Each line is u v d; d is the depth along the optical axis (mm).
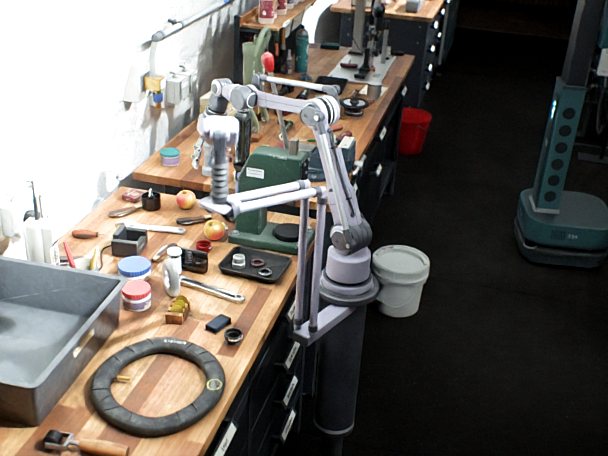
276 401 2240
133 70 2479
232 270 2062
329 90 1856
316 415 2145
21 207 1936
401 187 4685
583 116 6083
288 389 2290
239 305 1954
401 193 4608
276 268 2121
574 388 3060
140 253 2143
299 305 1774
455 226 4261
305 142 2978
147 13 2430
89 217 2332
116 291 1755
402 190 4647
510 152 5304
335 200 1857
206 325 1844
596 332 3418
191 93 2883
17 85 1867
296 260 2171
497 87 6654
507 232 4231
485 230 4238
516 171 5009
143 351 1732
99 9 2102
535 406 2951
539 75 7062
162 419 1532
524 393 3016
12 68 1820
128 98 2530
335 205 1864
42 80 1988
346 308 1899
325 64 3961
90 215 2344
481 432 2806
